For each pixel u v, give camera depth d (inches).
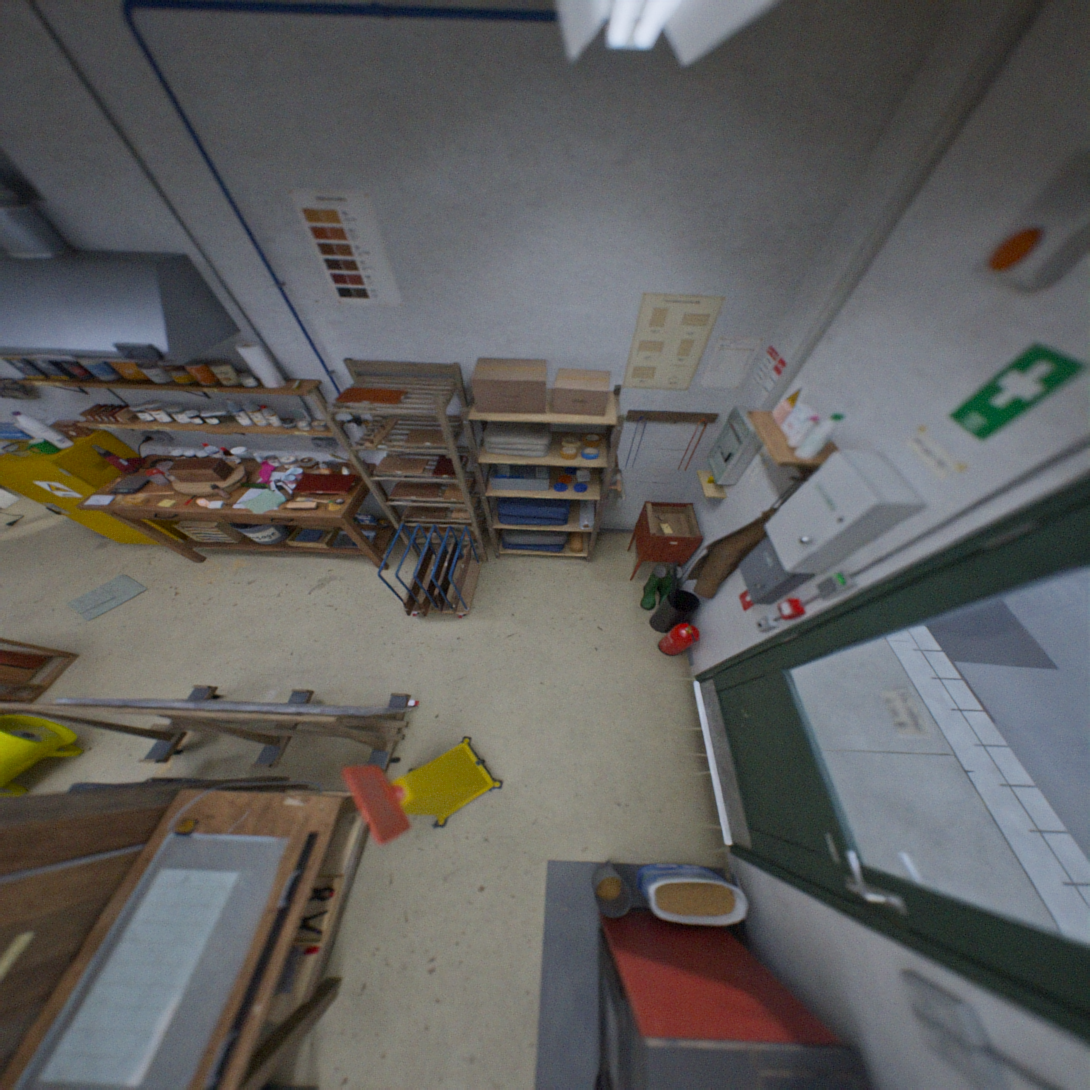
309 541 112.99
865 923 42.09
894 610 41.73
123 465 94.80
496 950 63.16
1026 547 30.36
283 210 55.40
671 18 29.57
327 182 52.46
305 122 47.47
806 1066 34.17
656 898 61.10
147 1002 40.88
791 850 55.89
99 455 94.63
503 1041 56.83
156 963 42.84
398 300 65.90
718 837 74.16
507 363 70.12
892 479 40.16
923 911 36.38
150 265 56.53
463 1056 55.82
